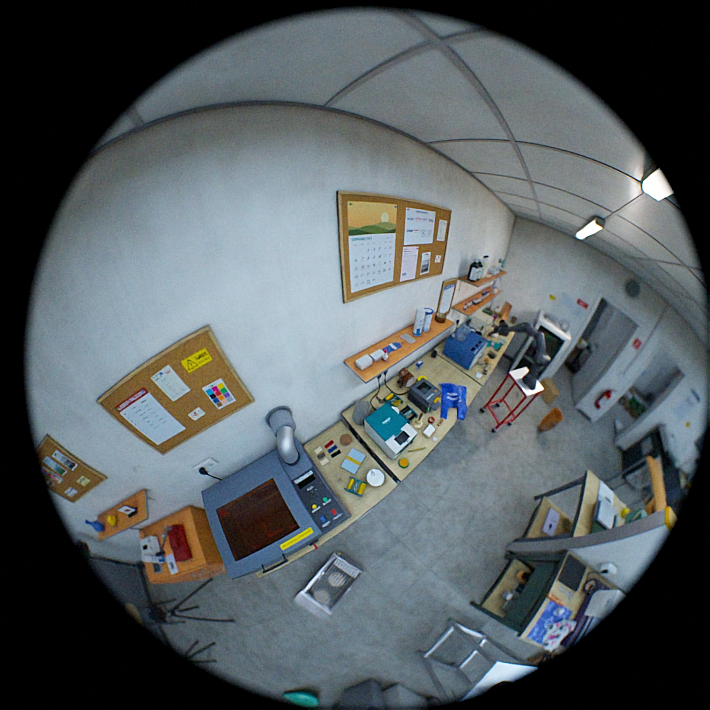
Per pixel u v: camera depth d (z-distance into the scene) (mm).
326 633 493
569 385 2563
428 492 1630
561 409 2185
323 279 735
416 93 184
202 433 650
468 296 1981
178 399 497
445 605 688
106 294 166
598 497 489
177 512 632
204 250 370
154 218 199
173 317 389
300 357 877
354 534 1327
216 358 567
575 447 1623
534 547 695
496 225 1571
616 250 601
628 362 1065
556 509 1005
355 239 705
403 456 1143
